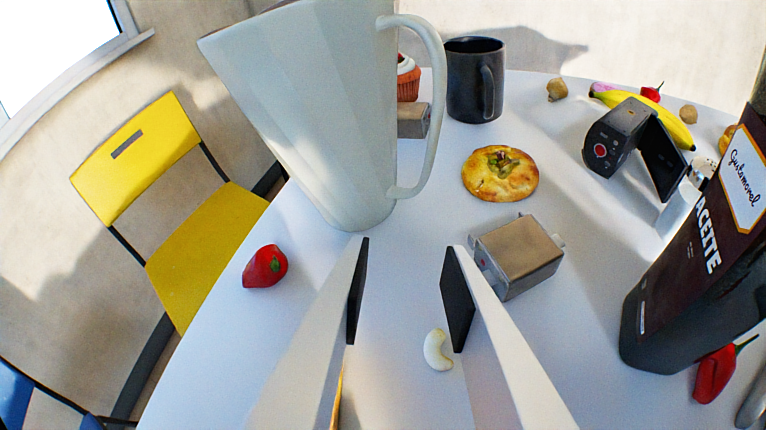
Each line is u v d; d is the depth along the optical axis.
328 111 0.160
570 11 0.773
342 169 0.198
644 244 0.194
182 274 0.620
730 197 0.065
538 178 0.257
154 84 0.822
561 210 0.239
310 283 0.235
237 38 0.115
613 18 0.713
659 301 0.110
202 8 0.915
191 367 0.189
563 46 0.879
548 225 0.232
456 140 0.338
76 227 0.600
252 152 1.400
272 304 0.226
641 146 0.265
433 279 0.219
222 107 1.168
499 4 0.863
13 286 0.346
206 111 1.089
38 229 0.457
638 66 0.784
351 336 0.064
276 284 0.240
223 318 0.221
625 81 0.853
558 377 0.148
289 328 0.208
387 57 0.163
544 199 0.252
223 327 0.215
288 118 0.159
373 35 0.141
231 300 0.234
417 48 1.110
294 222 0.289
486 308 0.059
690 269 0.088
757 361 0.081
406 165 0.320
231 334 0.209
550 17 0.822
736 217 0.059
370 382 0.172
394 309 0.207
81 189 0.486
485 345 0.051
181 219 1.045
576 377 0.144
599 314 0.168
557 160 0.285
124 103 0.722
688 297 0.084
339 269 0.069
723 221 0.068
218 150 1.193
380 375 0.174
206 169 1.144
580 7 0.745
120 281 0.772
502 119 0.355
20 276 0.378
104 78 0.620
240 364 0.190
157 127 0.645
